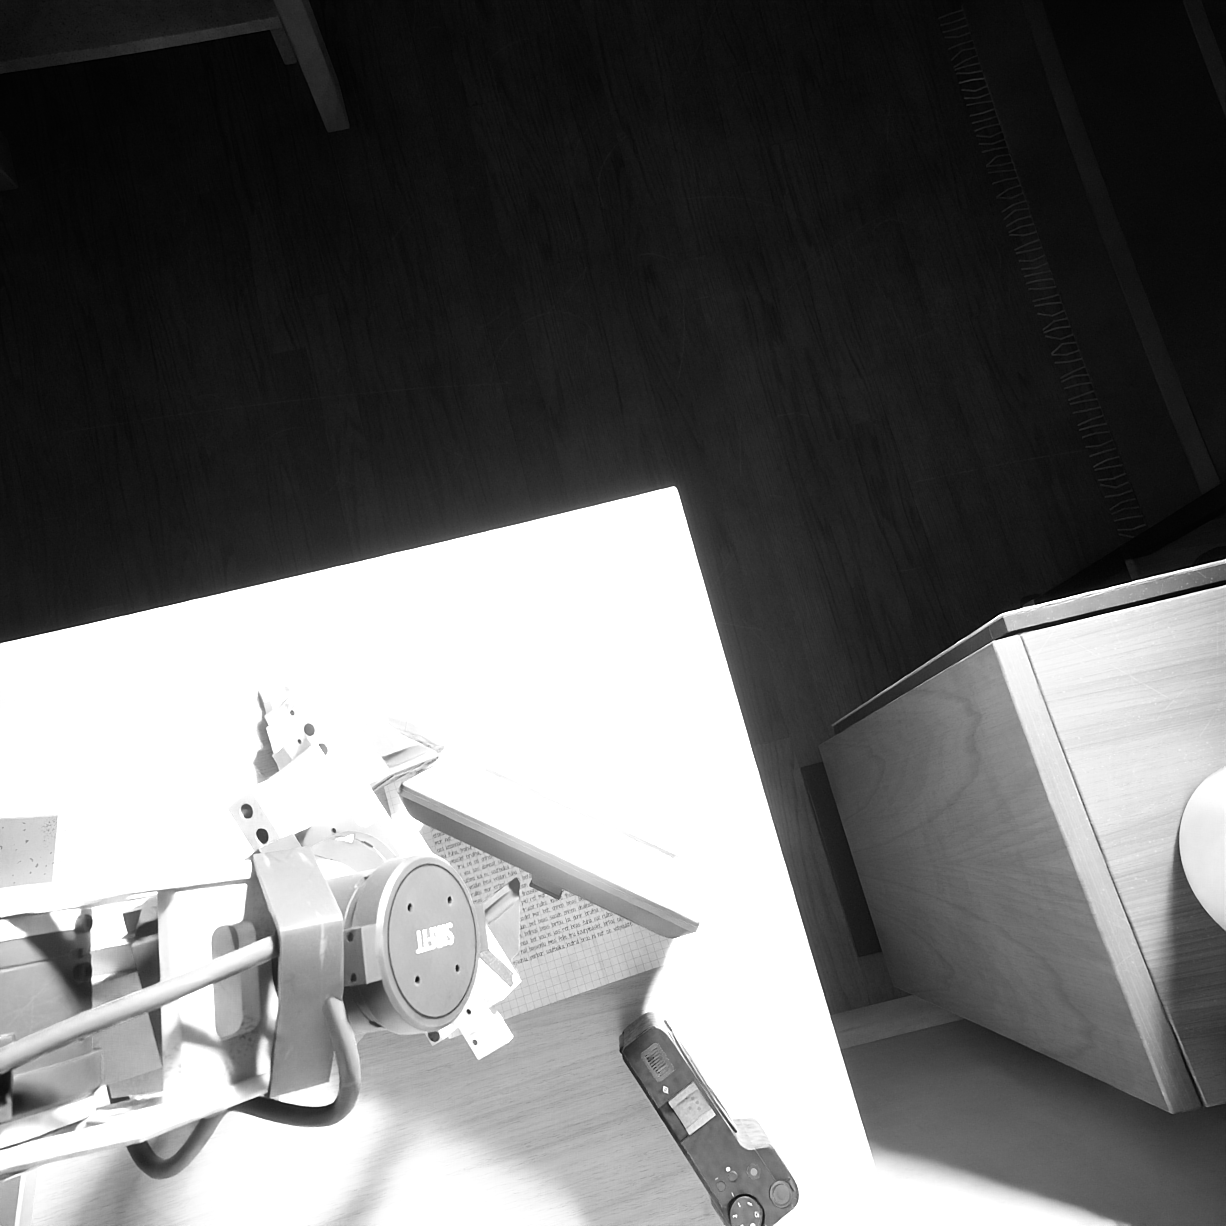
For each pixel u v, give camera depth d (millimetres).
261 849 467
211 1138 674
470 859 707
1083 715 686
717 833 710
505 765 721
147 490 1638
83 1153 320
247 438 1655
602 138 1766
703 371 1675
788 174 1748
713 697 731
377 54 1801
